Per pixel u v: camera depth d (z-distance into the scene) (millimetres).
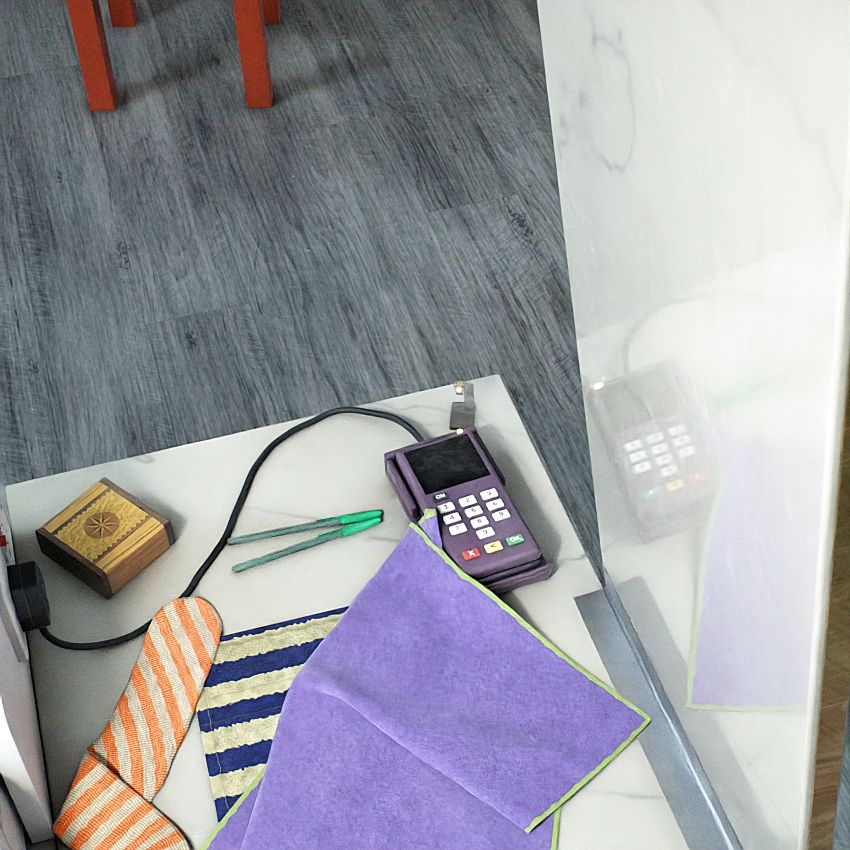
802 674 807
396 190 2963
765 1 552
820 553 708
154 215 2925
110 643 1303
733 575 881
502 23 3371
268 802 1183
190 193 2970
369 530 1392
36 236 2888
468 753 1209
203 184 2989
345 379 2602
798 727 852
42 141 3100
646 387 937
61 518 1364
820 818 923
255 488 1430
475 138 3076
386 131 3099
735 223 668
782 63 556
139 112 3163
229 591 1347
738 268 685
